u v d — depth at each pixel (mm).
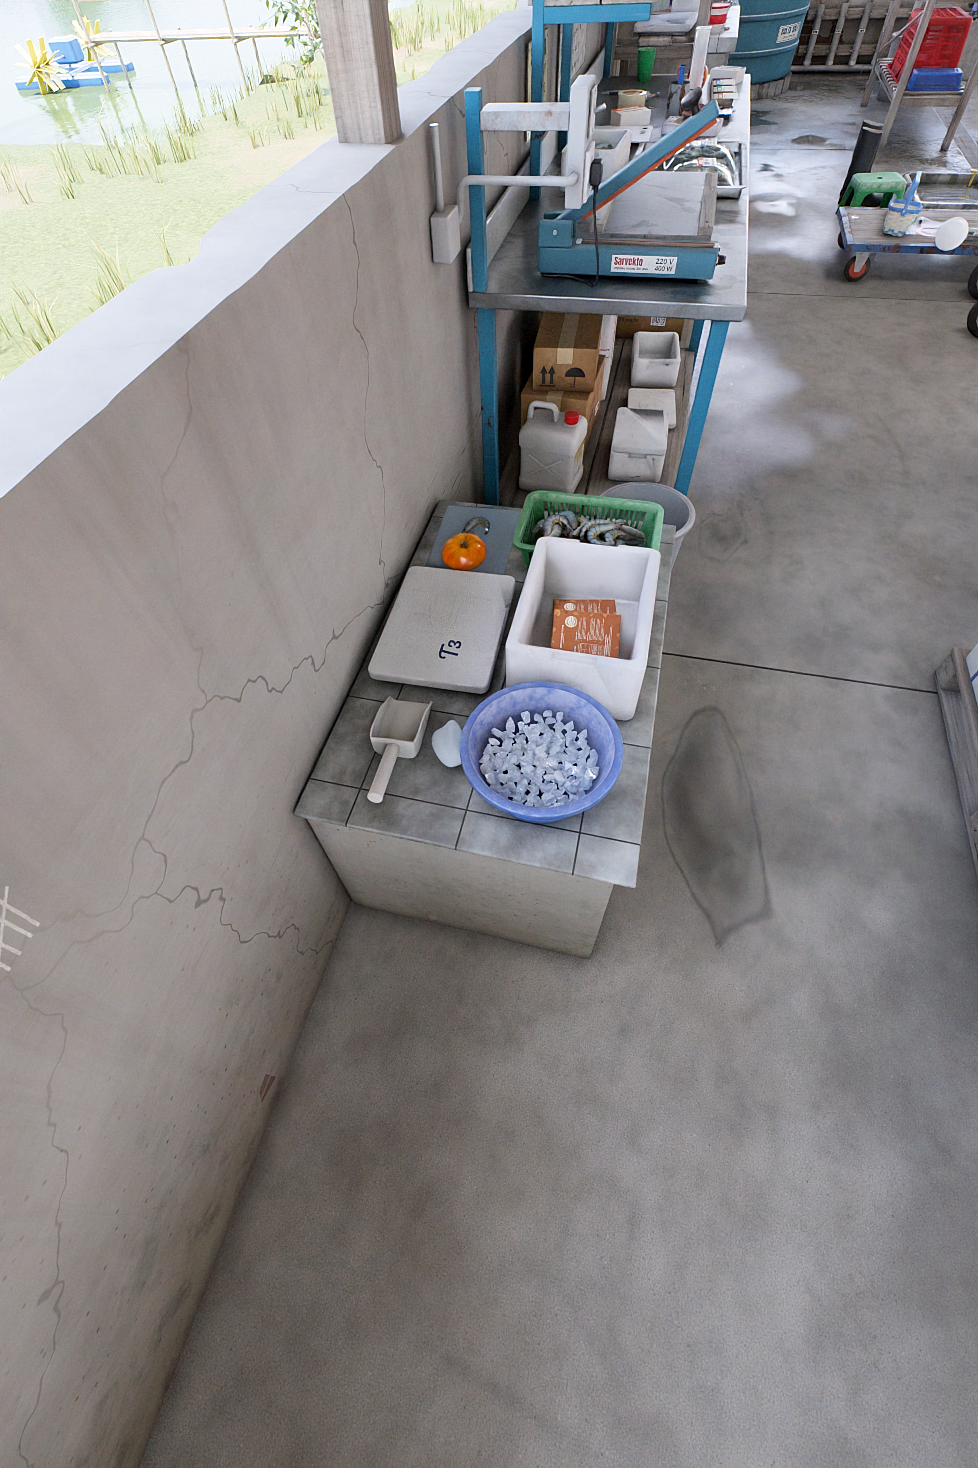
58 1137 715
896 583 2107
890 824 1605
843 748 1743
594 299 1496
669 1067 1313
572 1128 1258
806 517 2330
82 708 642
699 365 3031
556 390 2060
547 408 2075
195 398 723
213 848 920
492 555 1521
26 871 611
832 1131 1235
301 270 886
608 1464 996
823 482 2448
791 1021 1352
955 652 1780
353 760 1194
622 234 1545
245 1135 1195
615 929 1484
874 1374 1040
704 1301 1101
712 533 2302
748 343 3137
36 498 554
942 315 3212
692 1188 1194
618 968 1432
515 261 1649
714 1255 1136
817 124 5346
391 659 1291
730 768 1723
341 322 1019
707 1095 1280
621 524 1423
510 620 1390
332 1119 1287
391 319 1201
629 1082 1300
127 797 728
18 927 608
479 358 1687
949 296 3334
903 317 3219
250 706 950
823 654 1943
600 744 1092
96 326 713
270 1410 1049
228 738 908
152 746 754
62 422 590
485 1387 1052
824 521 2312
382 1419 1037
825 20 6190
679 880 1546
